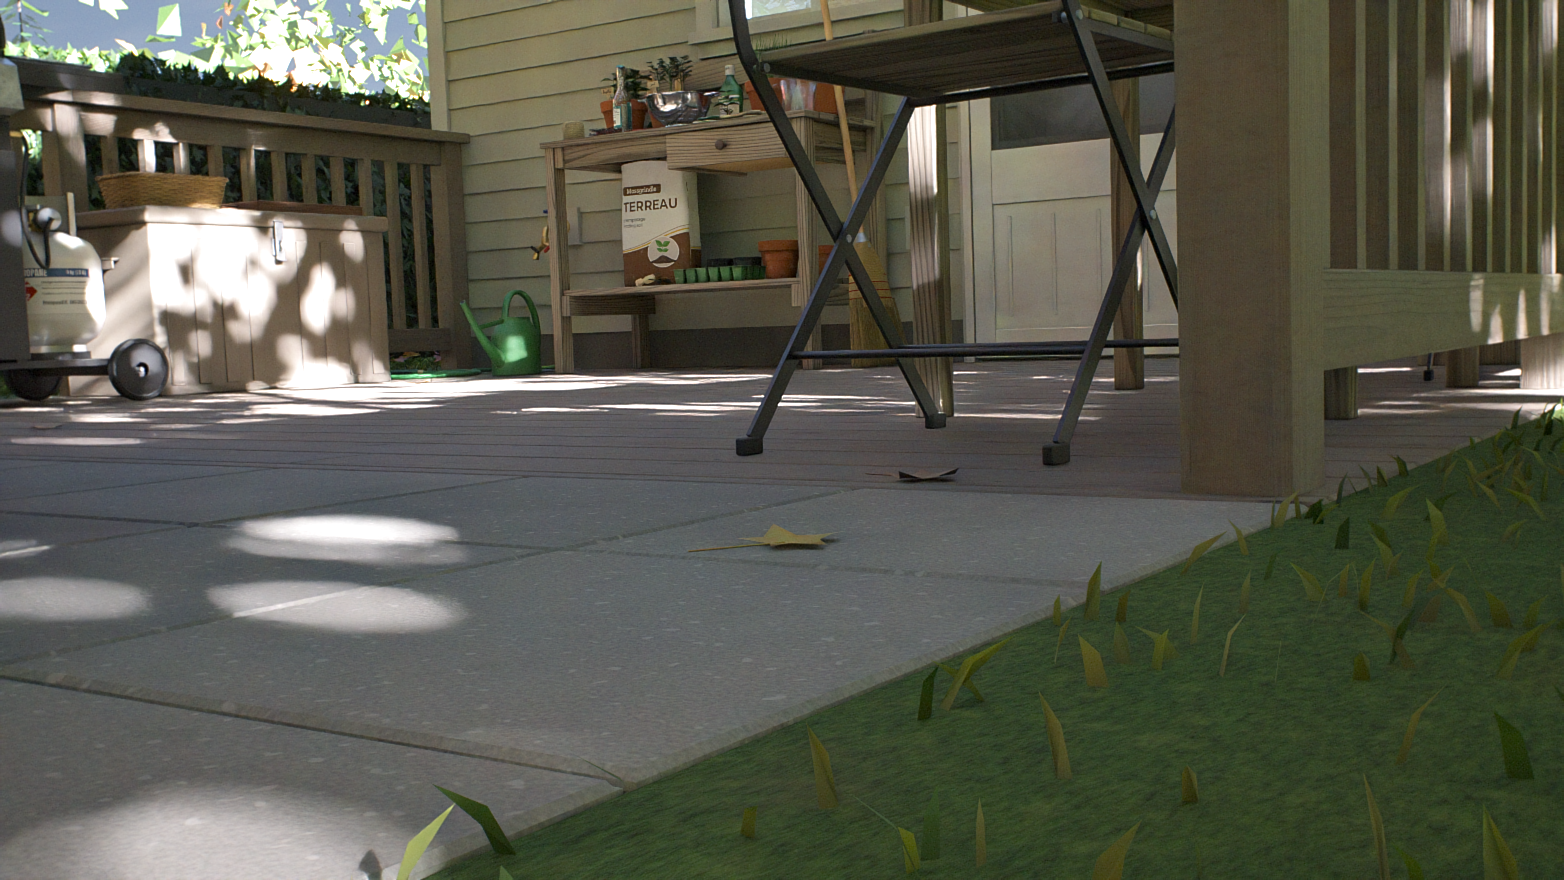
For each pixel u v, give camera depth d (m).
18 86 3.977
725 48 5.555
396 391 4.315
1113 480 1.386
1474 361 2.619
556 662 0.706
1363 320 1.478
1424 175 1.679
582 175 5.994
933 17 2.282
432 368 7.081
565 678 0.673
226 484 1.659
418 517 1.297
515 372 5.449
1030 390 3.071
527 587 0.916
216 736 0.600
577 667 0.694
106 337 4.684
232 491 1.578
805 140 4.826
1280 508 1.084
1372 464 1.443
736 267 5.075
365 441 2.272
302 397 4.121
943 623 0.767
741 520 1.198
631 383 4.282
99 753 0.582
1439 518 0.984
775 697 0.626
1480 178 1.959
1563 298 2.449
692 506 1.302
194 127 5.309
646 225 5.492
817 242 4.888
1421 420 1.942
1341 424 1.925
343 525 1.261
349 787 0.524
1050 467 1.524
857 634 0.746
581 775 0.540
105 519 1.383
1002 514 1.175
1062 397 2.775
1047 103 4.857
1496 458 1.371
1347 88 1.454
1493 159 2.061
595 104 5.933
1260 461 1.227
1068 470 1.494
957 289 5.138
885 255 5.233
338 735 0.593
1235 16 1.211
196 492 1.582
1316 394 1.263
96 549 1.170
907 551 1.005
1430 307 1.705
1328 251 1.383
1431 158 1.761
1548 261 2.365
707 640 0.744
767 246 5.237
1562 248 2.463
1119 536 1.039
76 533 1.273
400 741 0.591
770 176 5.513
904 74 1.915
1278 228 1.205
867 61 1.809
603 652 0.724
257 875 0.441
